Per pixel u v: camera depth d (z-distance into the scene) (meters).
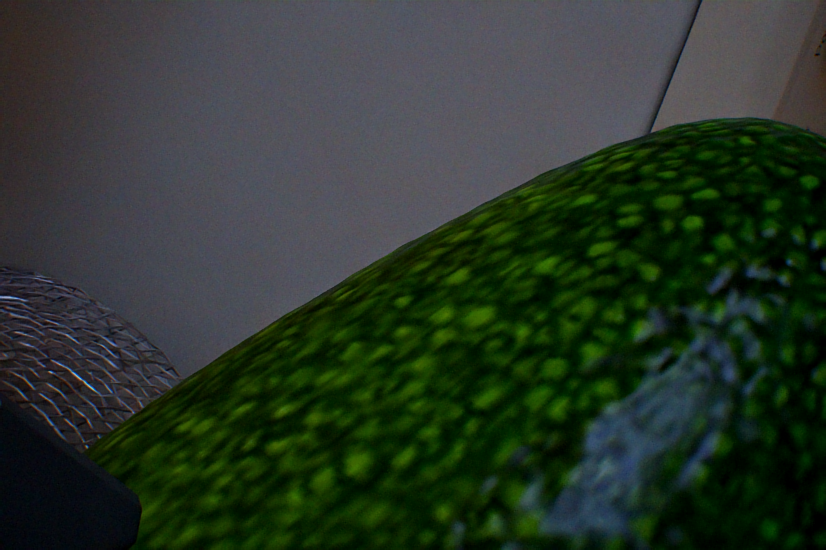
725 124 0.117
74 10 0.516
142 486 0.099
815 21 0.430
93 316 0.527
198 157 0.502
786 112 0.445
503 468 0.094
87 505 0.082
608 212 0.107
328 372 0.102
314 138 0.483
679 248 0.104
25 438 0.082
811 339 0.101
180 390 0.110
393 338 0.102
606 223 0.106
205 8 0.494
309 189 0.486
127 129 0.512
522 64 0.451
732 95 0.427
